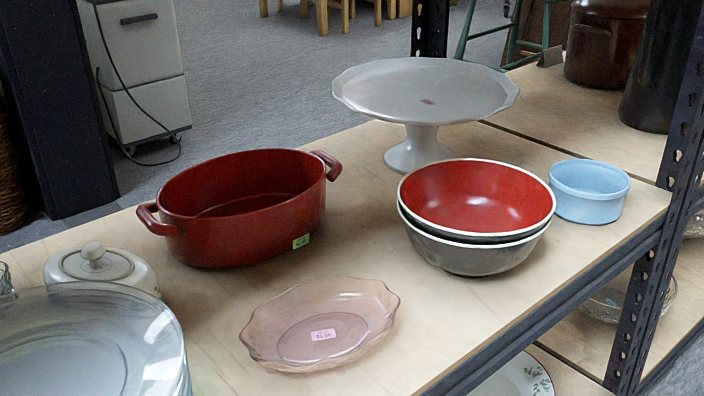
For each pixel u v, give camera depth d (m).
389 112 0.779
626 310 0.923
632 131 0.975
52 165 1.590
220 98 2.438
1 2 1.381
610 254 0.706
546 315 0.656
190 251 0.651
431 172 0.701
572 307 0.688
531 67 1.254
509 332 0.601
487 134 0.971
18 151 1.734
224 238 0.640
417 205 0.688
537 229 0.594
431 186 0.703
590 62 1.121
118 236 0.730
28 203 1.740
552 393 0.953
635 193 0.805
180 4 3.869
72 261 0.597
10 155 1.543
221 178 0.758
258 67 2.769
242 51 2.984
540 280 0.649
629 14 1.058
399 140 0.956
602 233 0.725
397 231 0.733
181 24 3.442
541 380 0.981
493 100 0.811
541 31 2.533
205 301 0.625
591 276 0.691
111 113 1.890
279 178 0.783
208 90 2.518
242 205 0.772
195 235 0.638
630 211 0.767
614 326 1.129
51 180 1.603
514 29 2.475
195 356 0.558
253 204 0.773
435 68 0.927
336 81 0.863
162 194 0.680
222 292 0.637
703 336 1.247
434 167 0.703
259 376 0.536
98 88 1.904
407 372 0.538
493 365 0.605
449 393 0.569
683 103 0.759
